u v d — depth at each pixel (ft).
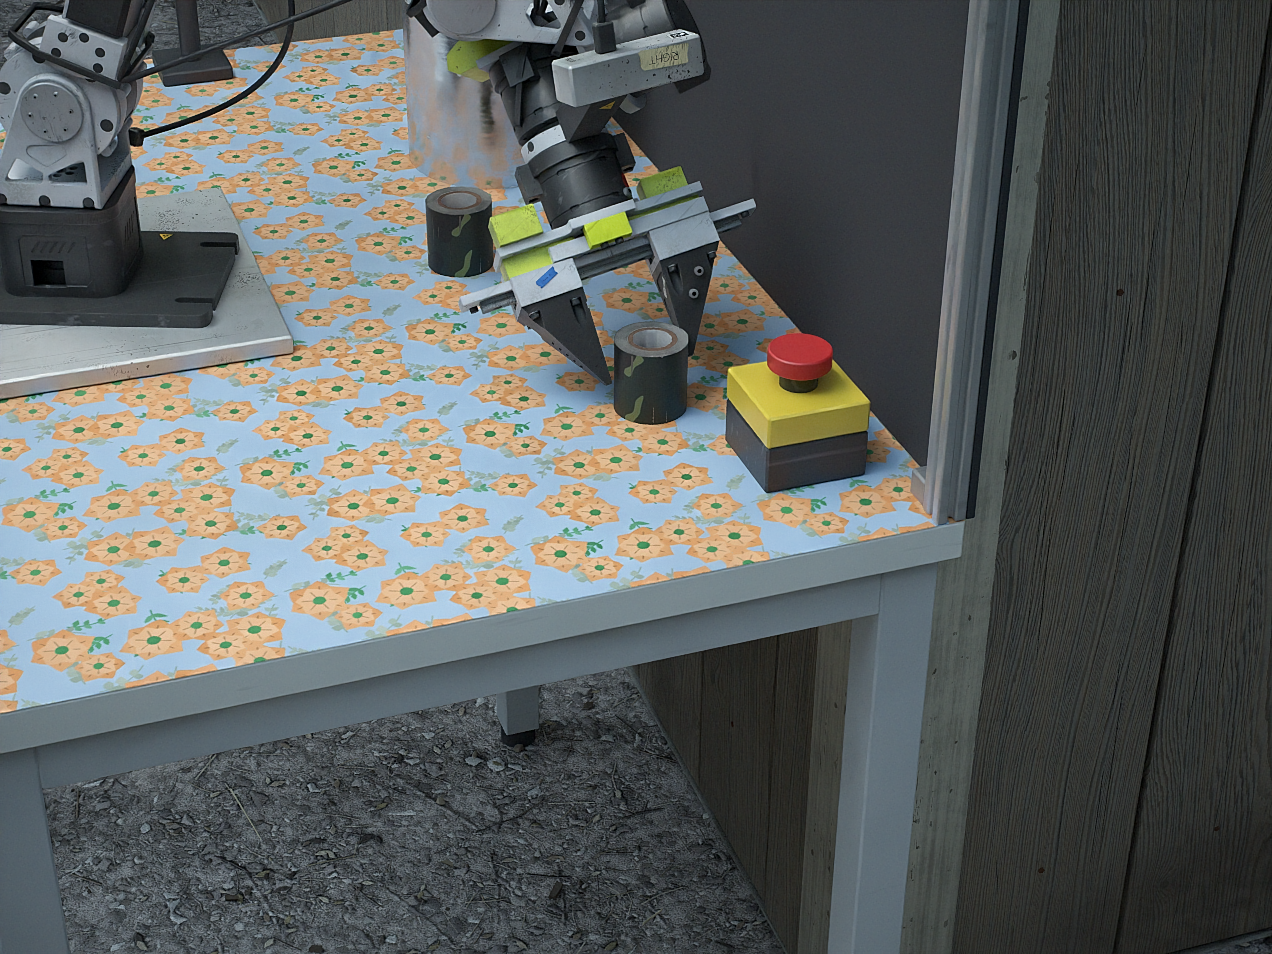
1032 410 5.789
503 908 7.342
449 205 5.308
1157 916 7.023
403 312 5.135
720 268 5.338
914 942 6.623
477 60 4.748
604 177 4.687
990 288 4.143
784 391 4.487
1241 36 5.399
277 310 5.038
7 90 4.790
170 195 5.548
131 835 7.630
